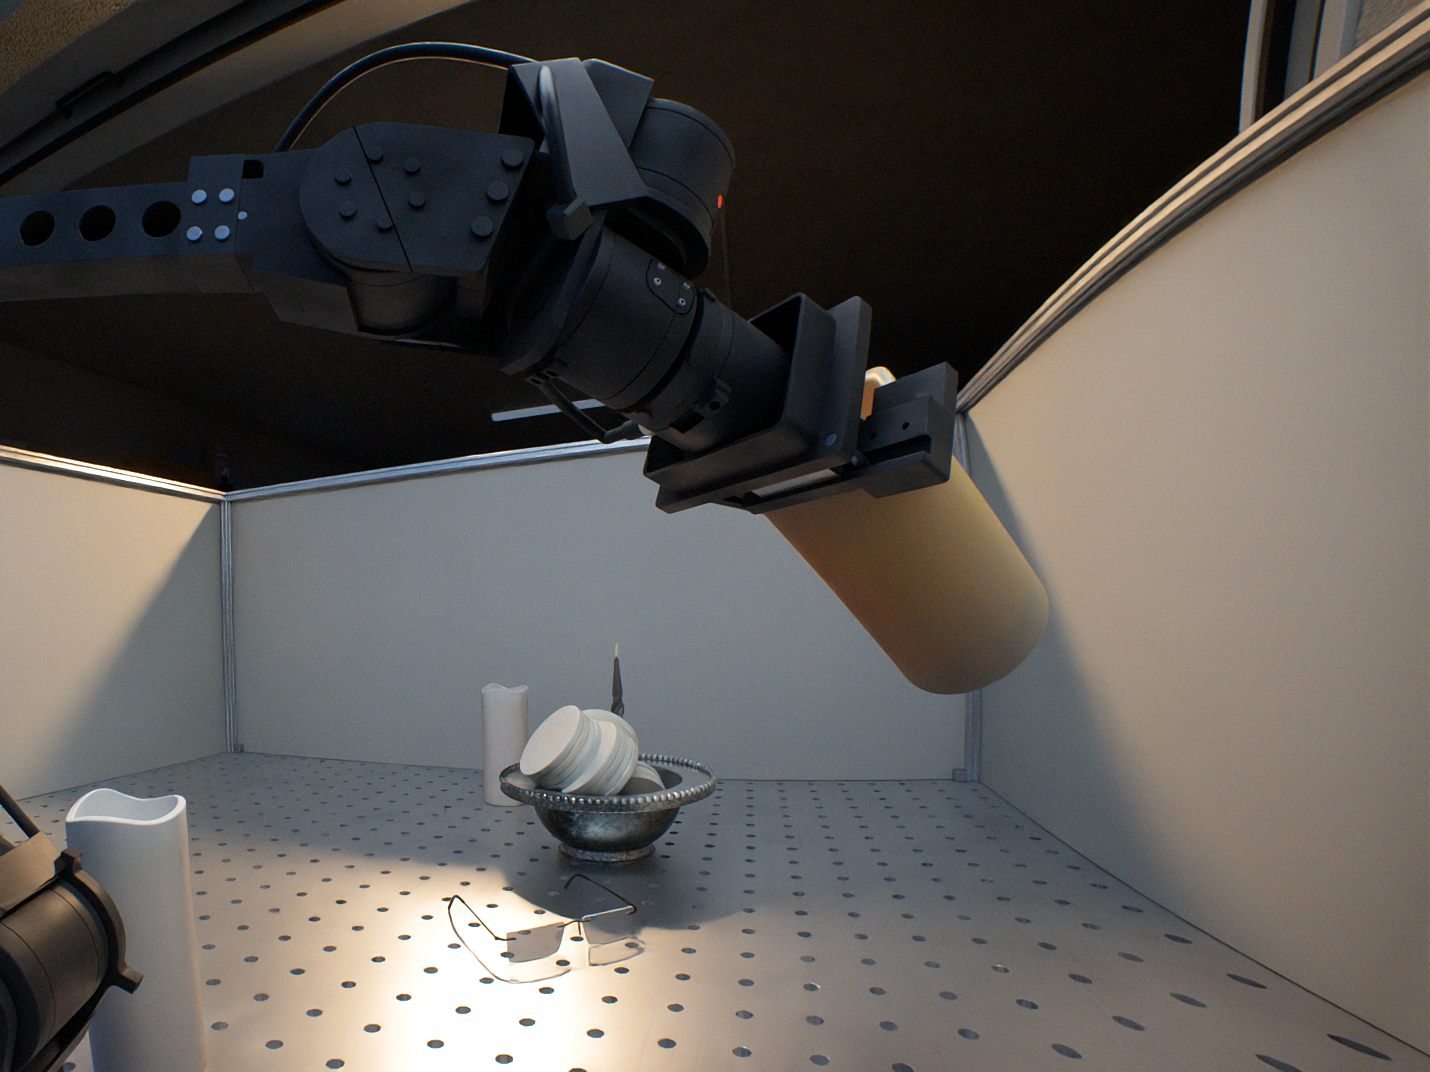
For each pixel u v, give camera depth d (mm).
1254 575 409
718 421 250
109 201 253
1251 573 411
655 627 1210
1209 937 456
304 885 762
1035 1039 357
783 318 255
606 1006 475
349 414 4632
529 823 982
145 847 388
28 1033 227
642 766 821
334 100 1700
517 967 550
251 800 1159
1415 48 341
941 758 981
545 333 229
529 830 942
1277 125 379
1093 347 566
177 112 1301
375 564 1474
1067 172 1827
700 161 230
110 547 1354
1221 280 426
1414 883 355
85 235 284
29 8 969
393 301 260
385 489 1468
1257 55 519
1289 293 388
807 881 665
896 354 3440
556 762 779
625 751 773
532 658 1314
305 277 247
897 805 881
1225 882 443
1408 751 348
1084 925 483
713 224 242
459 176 229
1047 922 491
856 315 230
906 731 1009
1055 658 682
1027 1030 365
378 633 1468
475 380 4024
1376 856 365
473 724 1365
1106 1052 344
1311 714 382
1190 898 472
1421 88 350
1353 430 359
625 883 721
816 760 1076
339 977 545
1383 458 348
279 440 5132
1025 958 443
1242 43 1468
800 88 1578
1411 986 365
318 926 649
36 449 3273
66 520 1262
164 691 1465
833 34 1391
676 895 674
